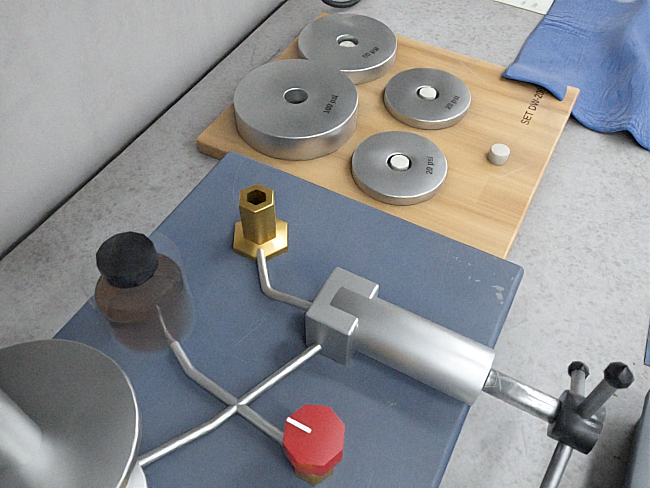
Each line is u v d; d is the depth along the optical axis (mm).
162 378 352
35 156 498
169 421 336
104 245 323
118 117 569
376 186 495
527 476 378
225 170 460
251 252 402
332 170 521
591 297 462
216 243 416
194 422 336
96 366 248
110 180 535
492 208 495
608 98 607
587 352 433
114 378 244
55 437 229
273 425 325
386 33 623
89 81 519
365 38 617
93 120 541
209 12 634
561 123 562
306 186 451
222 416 328
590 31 684
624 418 402
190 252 410
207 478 317
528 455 386
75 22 482
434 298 389
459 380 315
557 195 529
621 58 634
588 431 298
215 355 362
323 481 316
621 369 263
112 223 504
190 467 320
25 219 515
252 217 381
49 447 227
